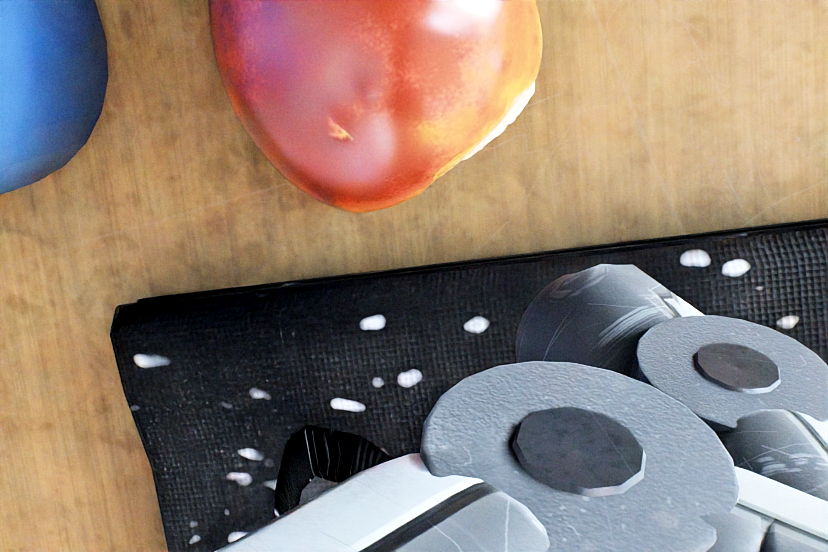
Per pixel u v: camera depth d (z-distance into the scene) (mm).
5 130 266
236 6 256
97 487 349
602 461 81
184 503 323
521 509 75
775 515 79
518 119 294
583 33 285
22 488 354
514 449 82
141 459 343
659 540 75
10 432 350
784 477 127
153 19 308
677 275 279
